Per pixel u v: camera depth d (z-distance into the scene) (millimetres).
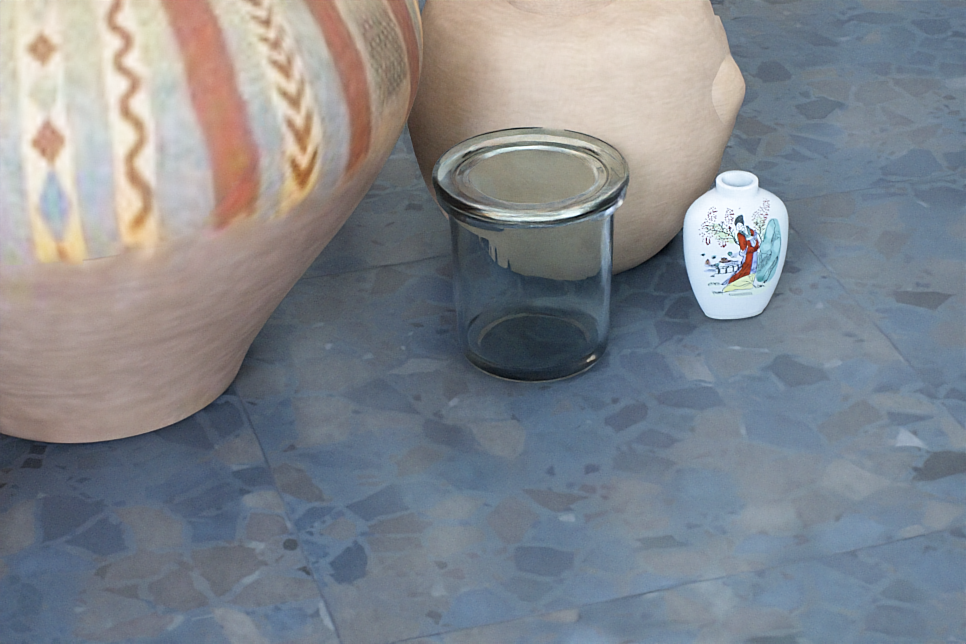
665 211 1212
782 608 1006
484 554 1043
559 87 1176
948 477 1085
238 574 1034
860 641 986
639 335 1196
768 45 1487
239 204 994
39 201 960
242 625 1003
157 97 965
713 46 1197
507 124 1186
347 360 1181
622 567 1033
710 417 1132
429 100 1209
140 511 1075
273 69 990
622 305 1221
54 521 1069
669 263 1257
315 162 1011
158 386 1097
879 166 1347
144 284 1002
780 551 1041
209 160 977
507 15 1196
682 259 1260
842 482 1084
